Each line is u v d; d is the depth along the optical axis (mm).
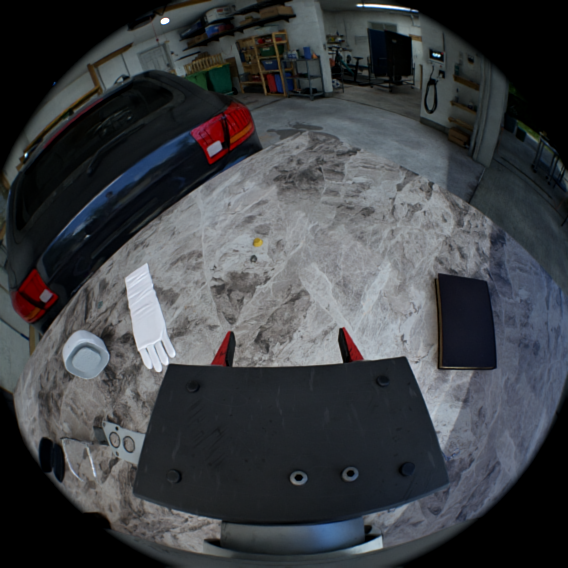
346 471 64
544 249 1294
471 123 2012
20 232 620
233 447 76
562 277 1088
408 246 511
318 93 3535
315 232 572
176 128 824
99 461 326
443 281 424
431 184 618
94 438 360
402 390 94
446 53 1354
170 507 50
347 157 738
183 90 933
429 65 1764
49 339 544
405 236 527
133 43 2648
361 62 6196
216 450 74
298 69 3466
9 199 592
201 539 233
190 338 476
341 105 3304
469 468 236
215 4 2109
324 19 4615
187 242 630
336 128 2723
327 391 98
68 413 396
